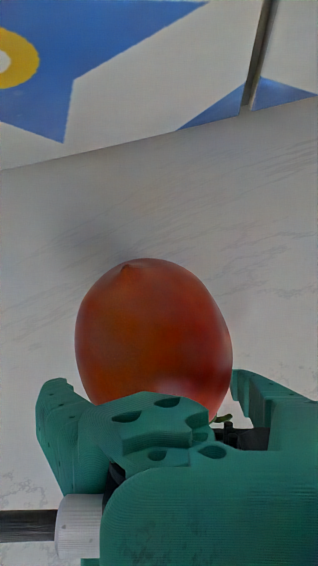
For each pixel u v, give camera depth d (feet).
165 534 0.190
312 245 0.574
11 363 0.620
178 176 0.601
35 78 0.403
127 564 0.192
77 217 0.618
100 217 0.613
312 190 0.577
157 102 0.494
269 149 0.587
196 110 0.535
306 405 0.270
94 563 0.290
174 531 0.190
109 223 0.611
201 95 0.498
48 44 0.357
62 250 0.618
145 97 0.477
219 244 0.589
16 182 0.632
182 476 0.194
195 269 0.592
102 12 0.331
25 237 0.626
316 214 0.575
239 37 0.398
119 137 0.573
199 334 0.391
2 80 0.397
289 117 0.585
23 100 0.438
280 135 0.586
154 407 0.261
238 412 0.576
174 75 0.442
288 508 0.189
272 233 0.581
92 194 0.616
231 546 0.191
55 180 0.625
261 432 0.273
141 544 0.191
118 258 0.607
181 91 0.479
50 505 0.603
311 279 0.572
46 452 0.372
